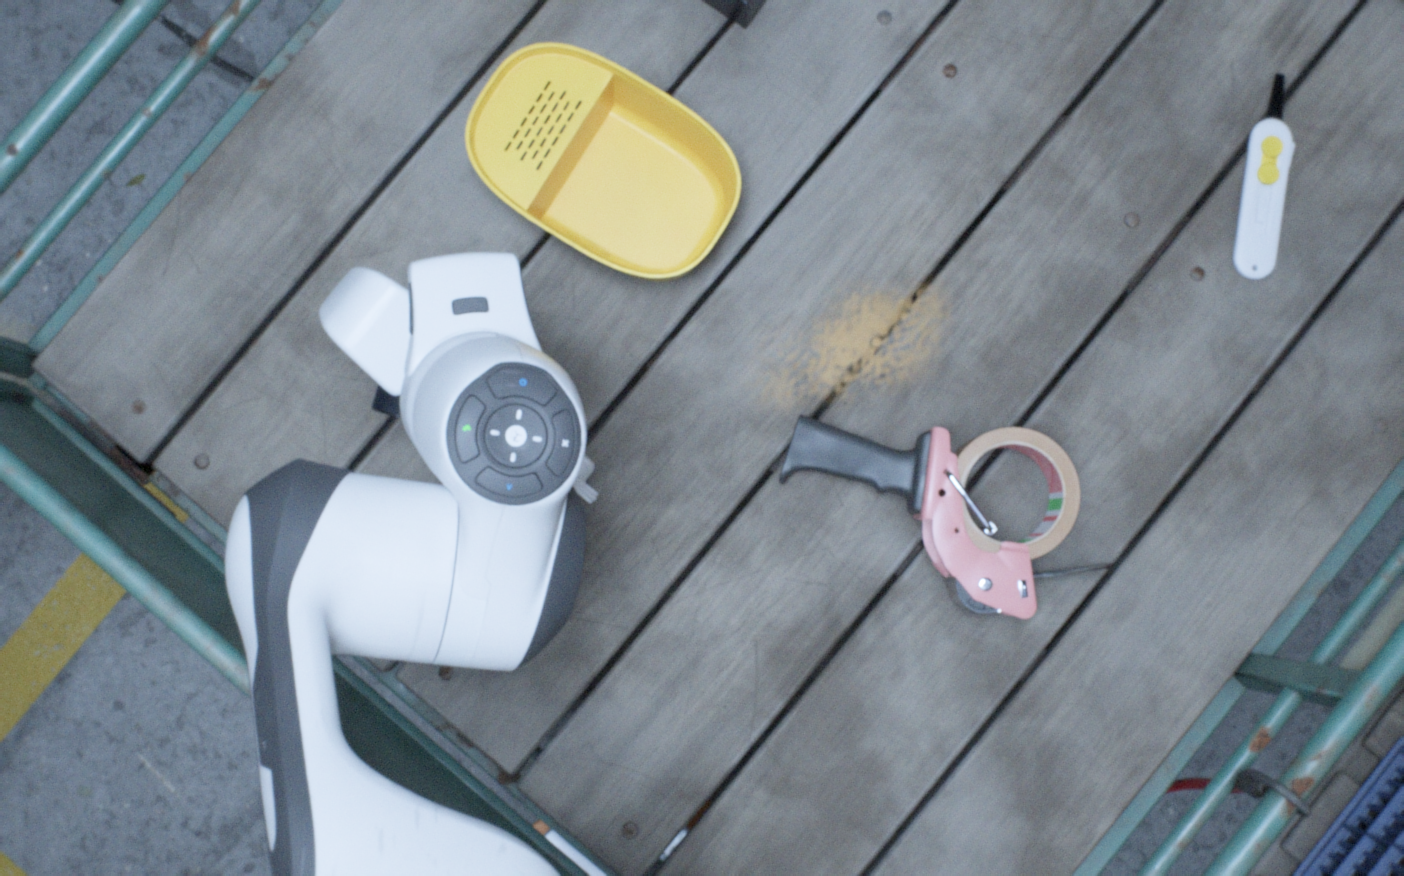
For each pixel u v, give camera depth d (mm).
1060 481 1223
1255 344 1284
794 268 1288
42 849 1843
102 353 1283
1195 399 1281
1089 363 1283
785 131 1297
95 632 1862
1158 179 1295
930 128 1297
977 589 1209
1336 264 1289
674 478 1276
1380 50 1303
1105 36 1303
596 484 1275
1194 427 1279
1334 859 1677
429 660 866
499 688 1263
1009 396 1282
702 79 1300
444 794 1156
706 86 1299
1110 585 1270
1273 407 1281
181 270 1288
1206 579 1270
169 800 1848
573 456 819
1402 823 1704
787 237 1290
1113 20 1304
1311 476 1277
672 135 1283
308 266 1291
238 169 1294
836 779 1258
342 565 822
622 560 1271
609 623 1267
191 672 1859
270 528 817
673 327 1287
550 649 1266
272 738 750
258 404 1280
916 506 1224
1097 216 1293
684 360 1283
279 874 724
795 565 1272
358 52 1301
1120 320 1286
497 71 1221
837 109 1298
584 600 1269
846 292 1287
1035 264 1290
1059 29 1303
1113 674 1265
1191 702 1263
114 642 1861
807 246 1290
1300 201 1293
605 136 1294
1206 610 1269
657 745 1261
